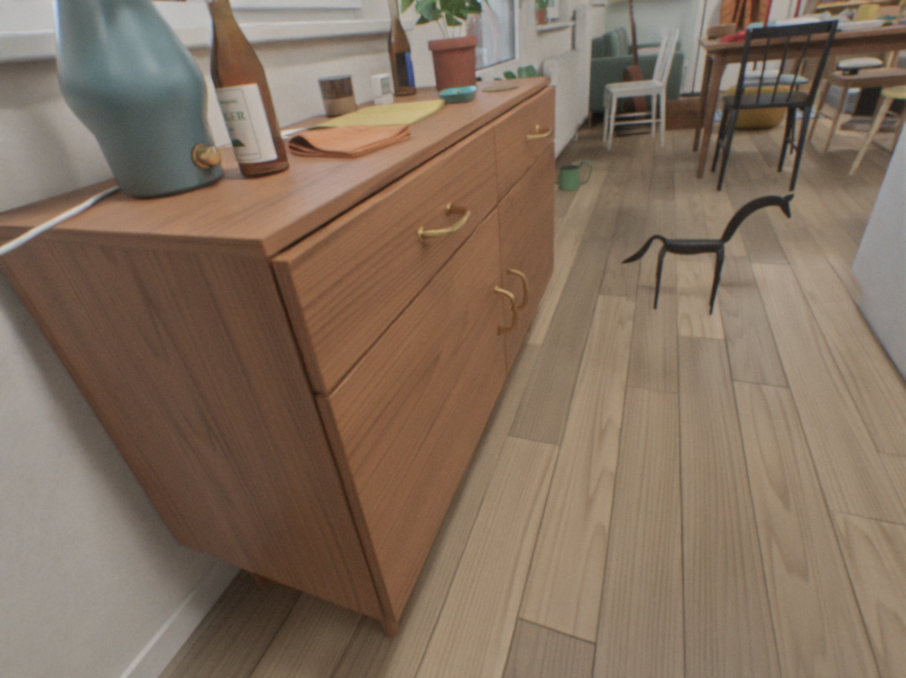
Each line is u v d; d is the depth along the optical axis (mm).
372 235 516
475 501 1100
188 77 512
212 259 425
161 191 536
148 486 759
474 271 847
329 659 846
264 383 495
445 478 820
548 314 1776
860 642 787
